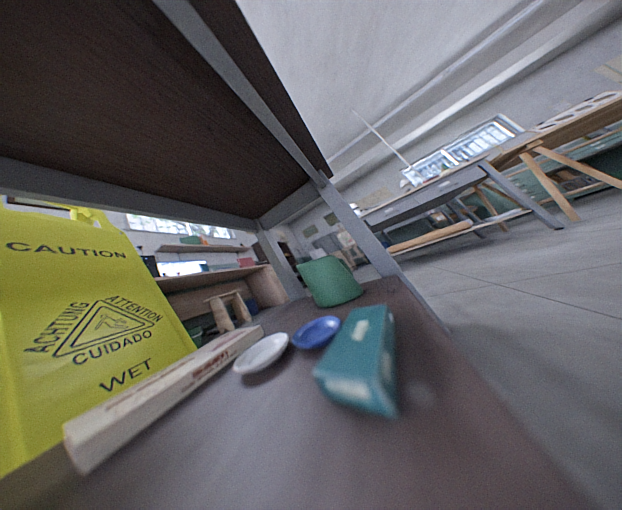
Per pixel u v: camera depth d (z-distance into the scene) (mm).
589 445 131
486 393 61
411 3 1239
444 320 379
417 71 1765
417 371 82
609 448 127
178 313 1320
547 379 188
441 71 1861
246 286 2064
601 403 153
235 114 247
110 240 427
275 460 63
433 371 78
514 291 398
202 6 151
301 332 181
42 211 1135
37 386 194
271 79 221
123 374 259
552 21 1740
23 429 170
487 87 2111
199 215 408
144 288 400
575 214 838
